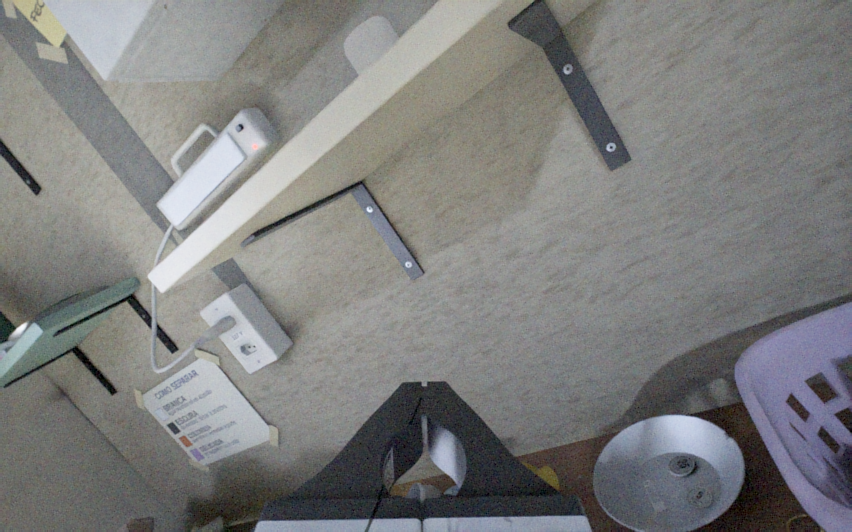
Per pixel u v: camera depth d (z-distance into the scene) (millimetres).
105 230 674
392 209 496
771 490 354
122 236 667
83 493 904
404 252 507
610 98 381
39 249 752
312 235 548
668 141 380
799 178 361
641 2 347
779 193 370
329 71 452
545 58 385
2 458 833
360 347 603
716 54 345
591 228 434
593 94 378
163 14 348
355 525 108
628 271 440
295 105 481
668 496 398
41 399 915
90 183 640
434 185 467
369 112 214
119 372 839
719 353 445
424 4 398
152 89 535
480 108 420
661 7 344
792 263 389
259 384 713
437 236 492
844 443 320
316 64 454
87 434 950
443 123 437
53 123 613
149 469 971
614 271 444
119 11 344
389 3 407
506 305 501
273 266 592
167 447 901
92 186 641
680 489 397
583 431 541
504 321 511
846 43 318
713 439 403
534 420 559
